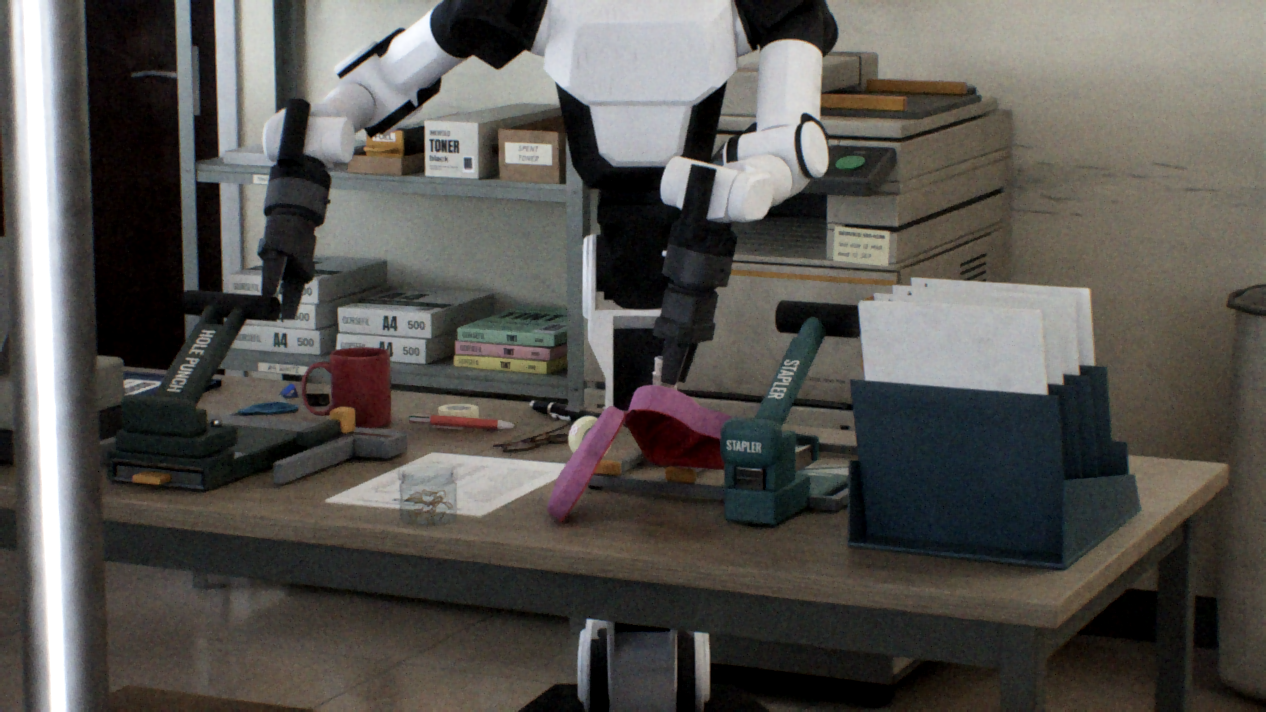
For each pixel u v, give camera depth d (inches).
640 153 169.33
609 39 166.84
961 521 132.11
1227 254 220.05
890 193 202.11
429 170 228.75
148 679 218.60
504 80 243.03
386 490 144.12
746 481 136.70
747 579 129.40
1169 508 140.21
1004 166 221.83
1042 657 126.44
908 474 132.09
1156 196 221.59
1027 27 223.63
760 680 217.66
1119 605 227.85
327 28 249.25
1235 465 208.79
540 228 243.88
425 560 137.94
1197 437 223.33
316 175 167.23
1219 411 222.28
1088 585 127.75
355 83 176.88
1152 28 219.61
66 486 43.96
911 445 131.31
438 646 226.88
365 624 233.11
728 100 206.53
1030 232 226.20
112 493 144.28
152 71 254.41
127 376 172.09
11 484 146.30
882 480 132.82
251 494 143.93
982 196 218.10
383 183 230.54
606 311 171.77
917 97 214.32
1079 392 132.01
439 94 245.79
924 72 227.66
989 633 126.64
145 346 262.52
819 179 198.10
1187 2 218.19
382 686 216.59
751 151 163.40
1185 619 149.25
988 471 130.29
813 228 219.29
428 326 233.08
